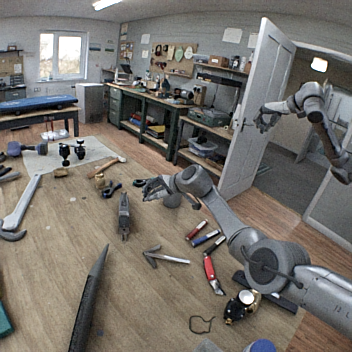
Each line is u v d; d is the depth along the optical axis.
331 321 0.198
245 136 1.976
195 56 2.928
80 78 4.308
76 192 0.834
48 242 0.587
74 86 4.220
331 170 0.678
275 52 1.624
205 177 0.571
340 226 2.010
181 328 0.444
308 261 0.317
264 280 0.307
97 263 0.522
